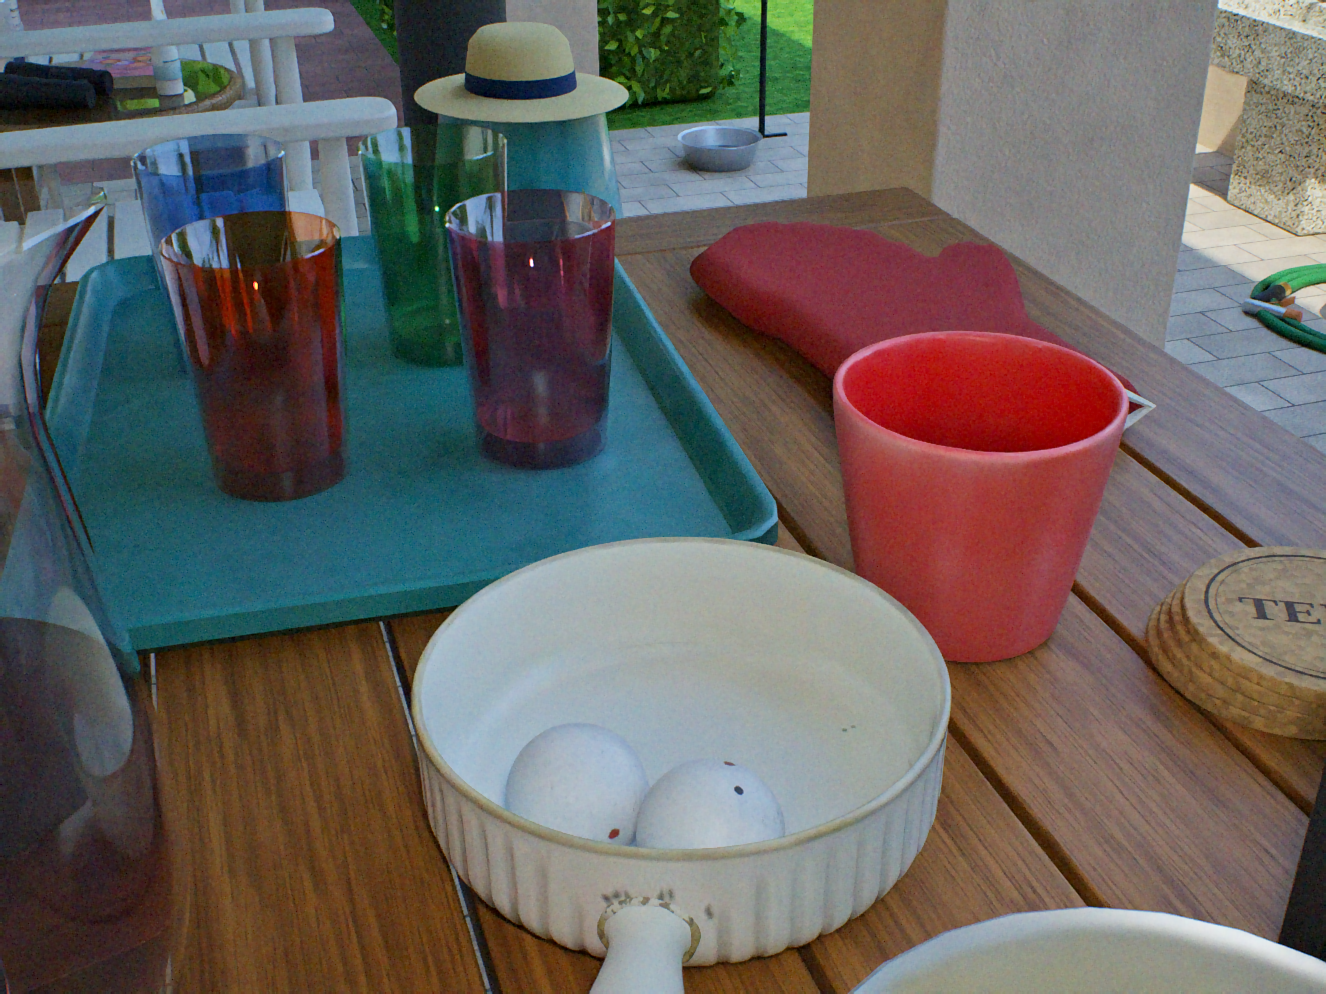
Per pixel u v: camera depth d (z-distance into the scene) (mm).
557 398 757
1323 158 3115
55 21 5366
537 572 519
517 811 433
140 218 2033
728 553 532
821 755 494
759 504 625
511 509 657
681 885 396
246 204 2081
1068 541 532
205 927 444
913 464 511
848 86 1569
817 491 677
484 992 422
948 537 521
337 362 799
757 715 514
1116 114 1458
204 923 445
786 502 669
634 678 533
